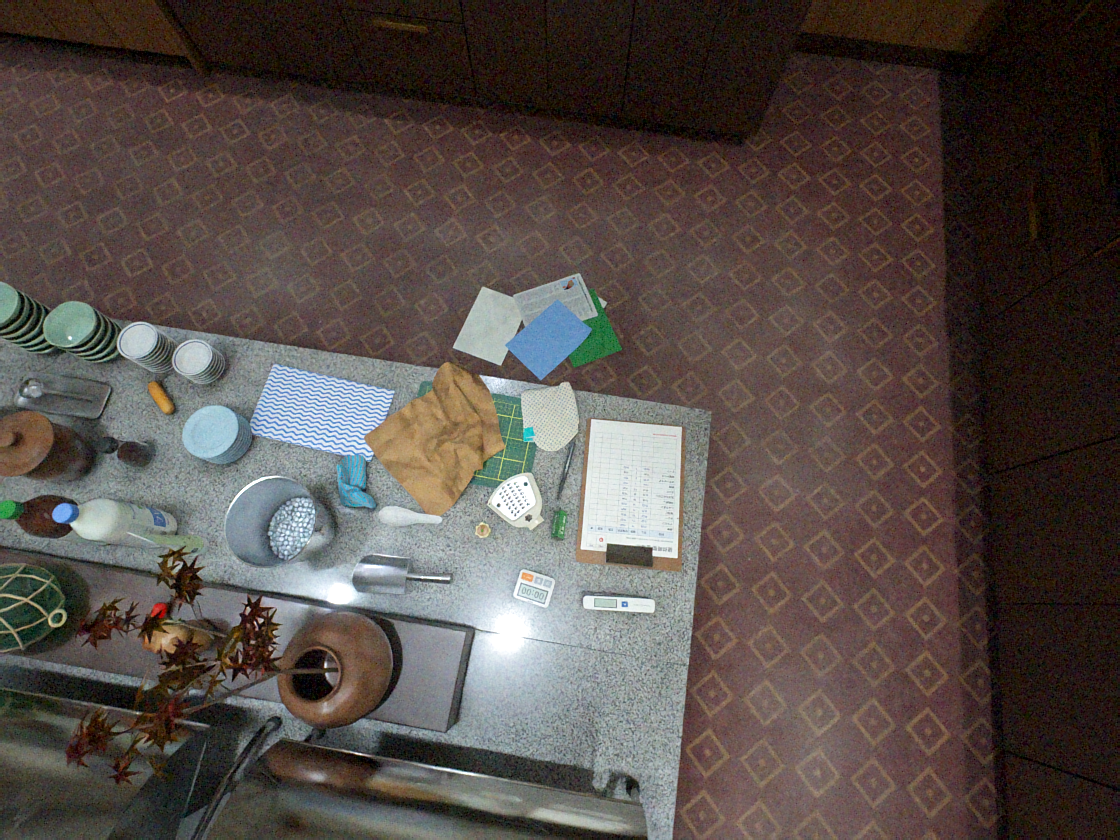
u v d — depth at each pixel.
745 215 2.530
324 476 1.312
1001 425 2.081
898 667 1.993
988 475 2.195
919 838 1.844
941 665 1.996
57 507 1.027
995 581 1.992
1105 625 1.567
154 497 1.295
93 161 2.585
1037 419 1.918
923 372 2.318
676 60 2.266
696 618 2.035
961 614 2.046
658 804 1.127
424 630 1.123
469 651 1.199
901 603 2.055
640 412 1.364
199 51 2.665
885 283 2.436
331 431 1.339
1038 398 1.928
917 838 1.844
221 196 2.536
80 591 1.139
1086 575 1.648
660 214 2.528
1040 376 1.934
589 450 1.331
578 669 1.197
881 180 2.590
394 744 1.154
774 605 2.050
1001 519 2.009
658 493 1.303
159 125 2.647
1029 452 1.930
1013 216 2.191
